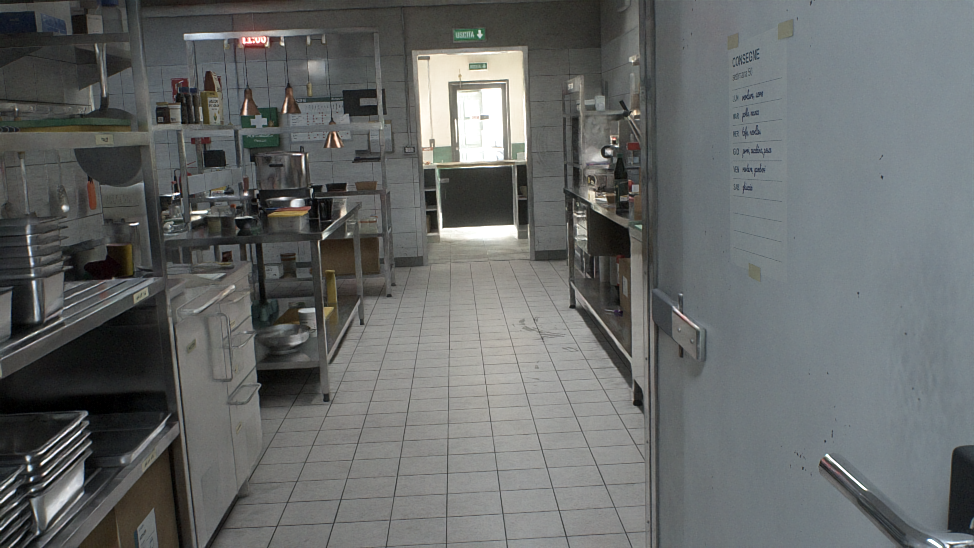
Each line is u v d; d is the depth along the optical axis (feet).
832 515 3.001
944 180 2.212
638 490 10.609
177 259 14.180
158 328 7.852
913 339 2.404
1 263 5.542
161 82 27.830
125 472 6.584
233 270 9.949
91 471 6.633
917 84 2.317
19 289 5.586
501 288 24.447
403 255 29.049
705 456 4.589
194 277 9.469
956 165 2.154
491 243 34.153
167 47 27.672
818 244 3.017
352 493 10.883
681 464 6.350
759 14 3.476
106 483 6.424
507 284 25.048
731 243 3.978
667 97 6.246
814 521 3.162
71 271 9.552
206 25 27.610
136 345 7.869
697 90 4.411
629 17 23.594
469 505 10.393
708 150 4.273
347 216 17.452
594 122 24.615
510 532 9.649
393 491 10.894
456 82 46.908
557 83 28.328
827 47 2.863
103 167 7.564
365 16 27.759
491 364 16.612
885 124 2.503
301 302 19.513
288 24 27.705
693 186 4.575
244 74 27.892
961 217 2.144
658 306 6.538
